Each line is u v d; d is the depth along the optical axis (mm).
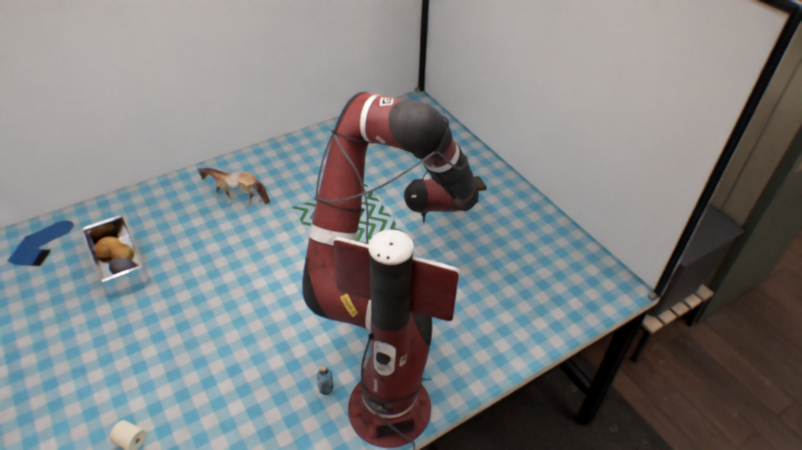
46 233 1938
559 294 1824
